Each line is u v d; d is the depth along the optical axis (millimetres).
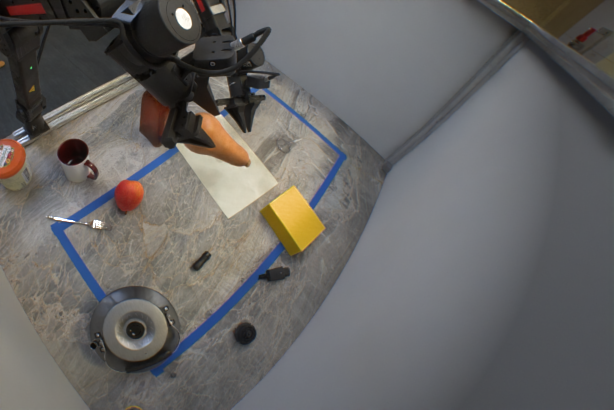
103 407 379
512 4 596
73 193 694
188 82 325
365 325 284
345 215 611
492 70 292
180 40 242
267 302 501
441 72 438
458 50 371
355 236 568
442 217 280
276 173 713
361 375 201
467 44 343
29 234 624
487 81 309
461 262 181
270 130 809
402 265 311
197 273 561
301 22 810
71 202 679
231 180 706
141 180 716
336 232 585
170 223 640
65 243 612
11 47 454
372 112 706
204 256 568
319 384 254
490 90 287
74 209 667
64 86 2166
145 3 261
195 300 522
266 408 291
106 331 432
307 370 309
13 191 696
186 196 683
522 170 146
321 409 203
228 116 847
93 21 256
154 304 466
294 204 595
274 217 593
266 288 522
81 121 842
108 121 841
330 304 441
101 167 742
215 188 693
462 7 321
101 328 442
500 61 269
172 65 315
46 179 720
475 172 246
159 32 243
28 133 784
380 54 602
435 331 151
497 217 158
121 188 630
